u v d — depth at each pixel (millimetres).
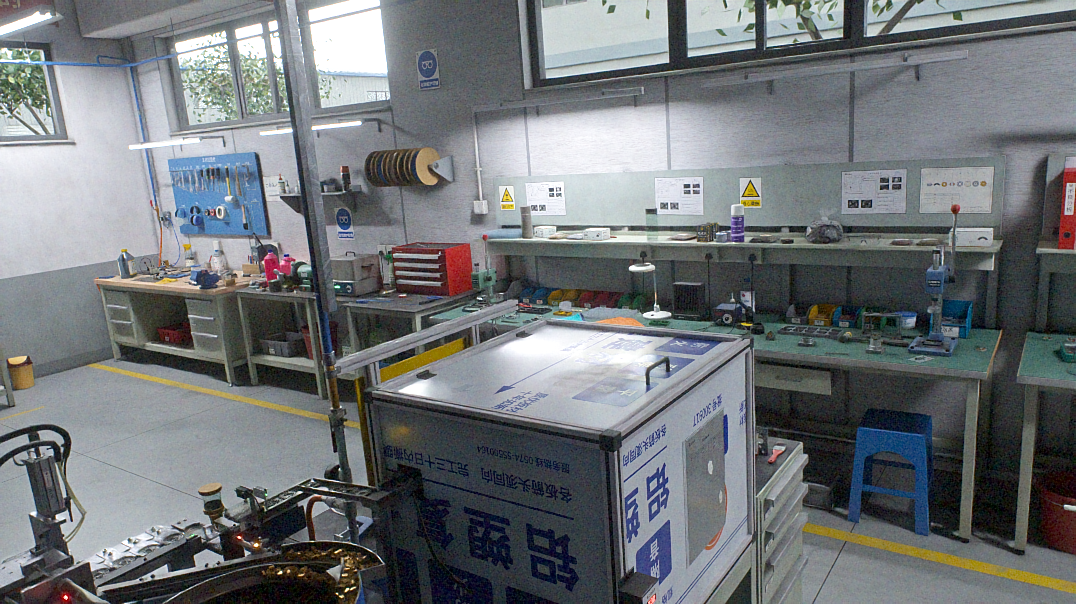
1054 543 3092
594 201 4607
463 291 5244
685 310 4098
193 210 7142
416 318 4782
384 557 1619
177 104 7163
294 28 1549
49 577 1166
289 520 1717
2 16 6474
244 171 6581
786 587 2263
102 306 7330
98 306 7300
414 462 1663
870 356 3249
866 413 3485
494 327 2333
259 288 5914
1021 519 3033
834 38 3814
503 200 5002
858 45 3728
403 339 1939
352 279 5322
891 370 3197
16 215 6680
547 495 1460
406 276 5331
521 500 1503
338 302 5338
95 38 7115
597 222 4628
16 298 6724
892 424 3339
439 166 5158
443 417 1561
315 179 1618
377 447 1707
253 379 6168
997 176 3384
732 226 3914
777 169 3934
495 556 1582
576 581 1467
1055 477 3207
